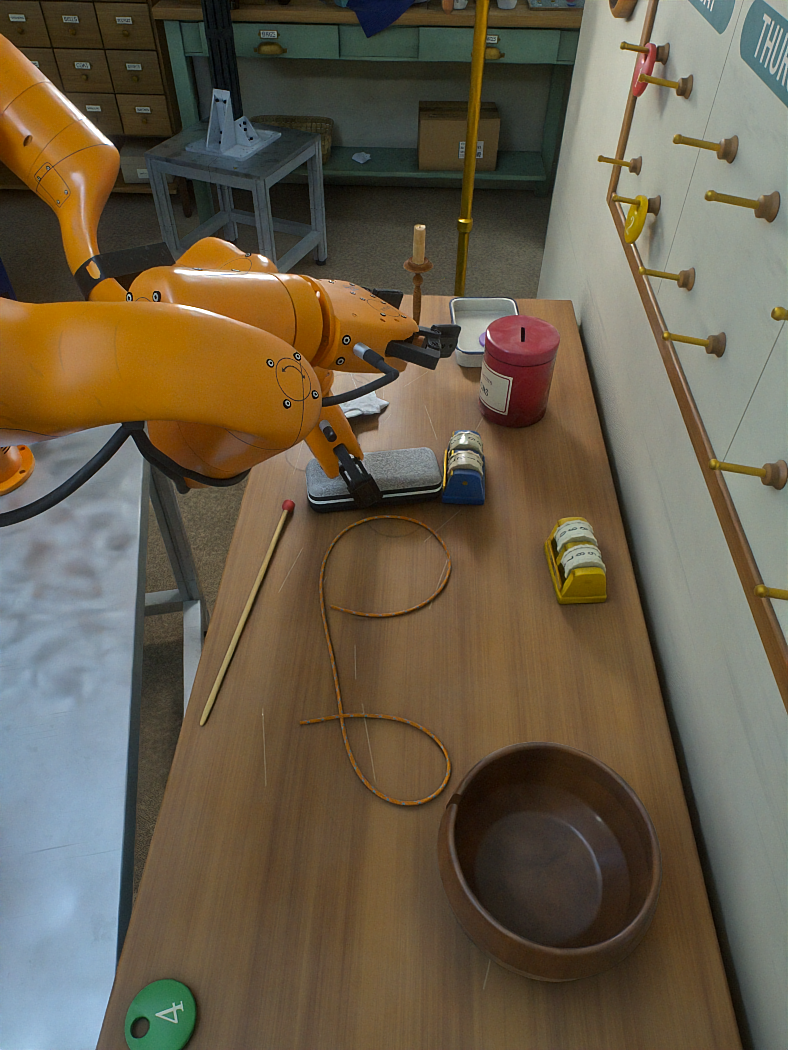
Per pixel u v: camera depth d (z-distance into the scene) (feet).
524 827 2.064
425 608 2.636
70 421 1.366
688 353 2.296
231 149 8.120
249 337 1.516
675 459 2.551
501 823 2.068
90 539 3.376
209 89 10.528
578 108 4.461
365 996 1.822
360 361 2.036
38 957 2.221
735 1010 1.943
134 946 1.894
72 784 2.587
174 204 10.841
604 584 2.583
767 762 1.824
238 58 10.233
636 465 2.996
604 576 2.553
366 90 10.437
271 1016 1.793
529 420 3.305
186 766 2.225
